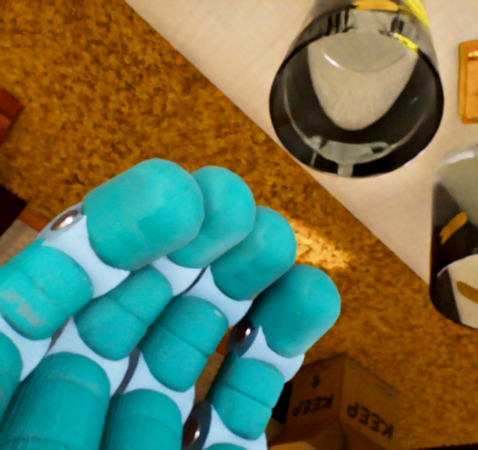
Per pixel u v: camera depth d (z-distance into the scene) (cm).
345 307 170.6
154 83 122.7
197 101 123.4
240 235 9.3
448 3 25.6
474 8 25.5
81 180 157.2
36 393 7.4
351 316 173.5
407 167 33.8
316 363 200.5
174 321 10.3
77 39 119.2
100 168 150.9
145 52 116.9
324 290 10.6
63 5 113.9
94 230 7.3
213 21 29.7
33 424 6.9
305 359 203.5
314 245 151.7
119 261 7.5
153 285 9.1
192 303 10.4
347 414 175.8
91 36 117.3
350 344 187.5
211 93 120.7
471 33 26.4
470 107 28.8
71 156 150.5
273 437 204.2
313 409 184.8
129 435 8.6
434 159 32.7
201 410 10.8
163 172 7.4
